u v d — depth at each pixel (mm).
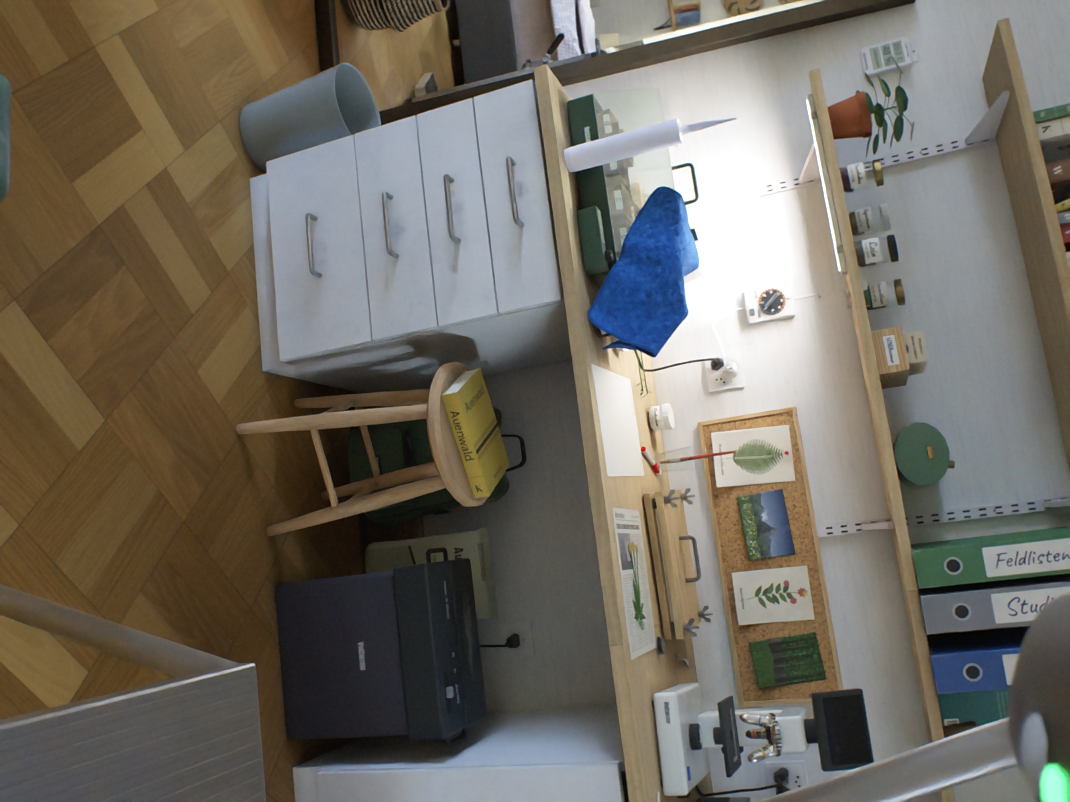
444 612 1783
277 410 1993
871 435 1994
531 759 1651
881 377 1801
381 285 1824
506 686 2230
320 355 1881
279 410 2000
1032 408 1885
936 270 1985
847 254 1793
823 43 2133
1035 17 1969
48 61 1529
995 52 1809
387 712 1747
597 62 2219
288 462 1998
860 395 2013
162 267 1718
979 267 1954
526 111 1752
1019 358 1905
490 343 1960
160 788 509
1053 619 82
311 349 1867
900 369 1755
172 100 1828
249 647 1767
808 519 2010
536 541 2246
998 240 1946
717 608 2070
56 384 1435
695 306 2171
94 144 1601
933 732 1638
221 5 2047
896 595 1938
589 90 2337
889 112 2060
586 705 2153
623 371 1884
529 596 2236
